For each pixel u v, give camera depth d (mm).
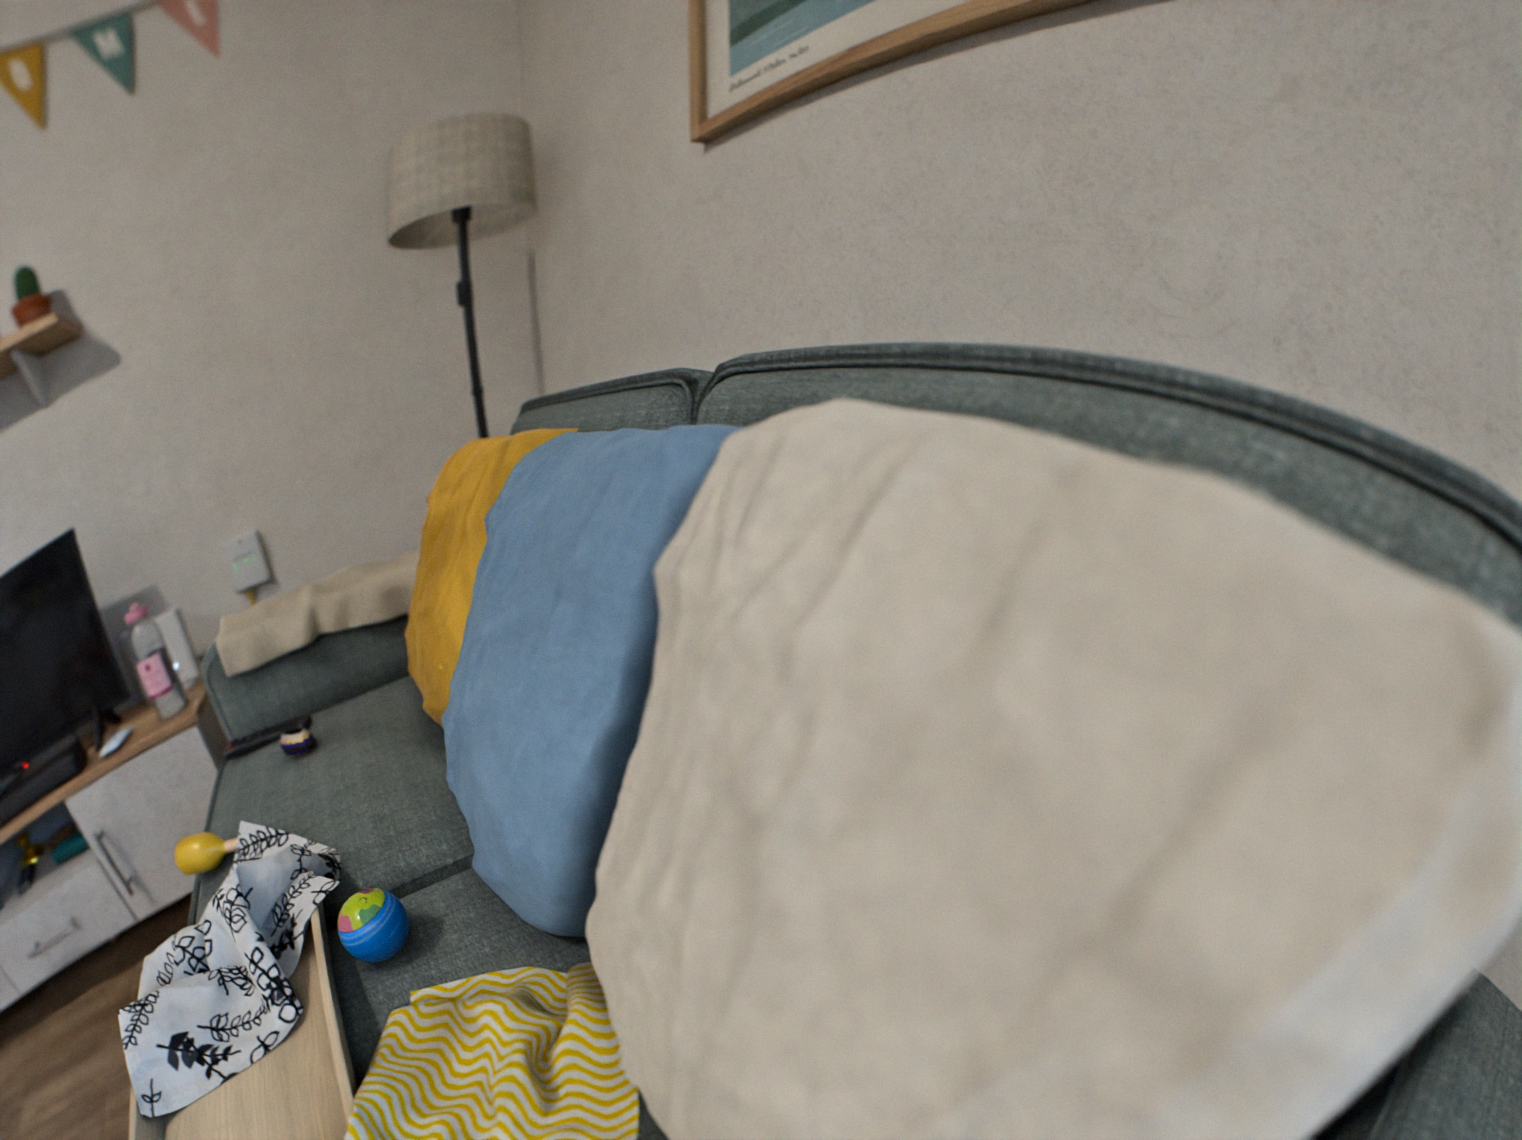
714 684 241
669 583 288
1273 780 119
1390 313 158
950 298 425
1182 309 281
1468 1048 234
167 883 1059
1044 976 172
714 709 246
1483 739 84
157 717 961
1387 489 134
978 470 175
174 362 661
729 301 637
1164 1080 152
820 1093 221
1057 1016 167
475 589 513
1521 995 279
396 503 1239
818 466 216
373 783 722
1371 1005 115
